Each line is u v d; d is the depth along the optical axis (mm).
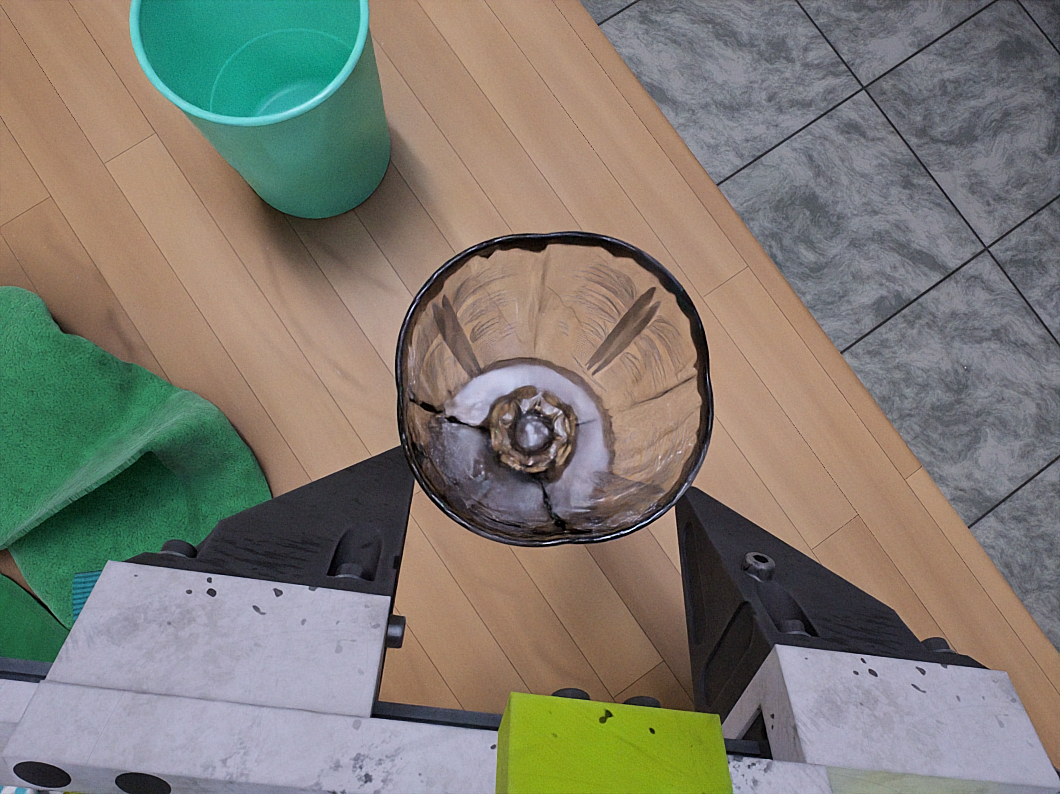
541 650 326
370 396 336
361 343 339
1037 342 1283
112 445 313
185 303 337
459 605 327
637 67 1311
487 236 348
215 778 96
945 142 1322
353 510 149
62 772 96
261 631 114
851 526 339
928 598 337
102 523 316
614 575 331
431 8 361
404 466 173
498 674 324
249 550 130
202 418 302
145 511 319
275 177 294
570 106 358
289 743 101
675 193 355
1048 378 1276
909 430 1253
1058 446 1262
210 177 345
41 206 340
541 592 329
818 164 1304
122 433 317
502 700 323
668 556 334
